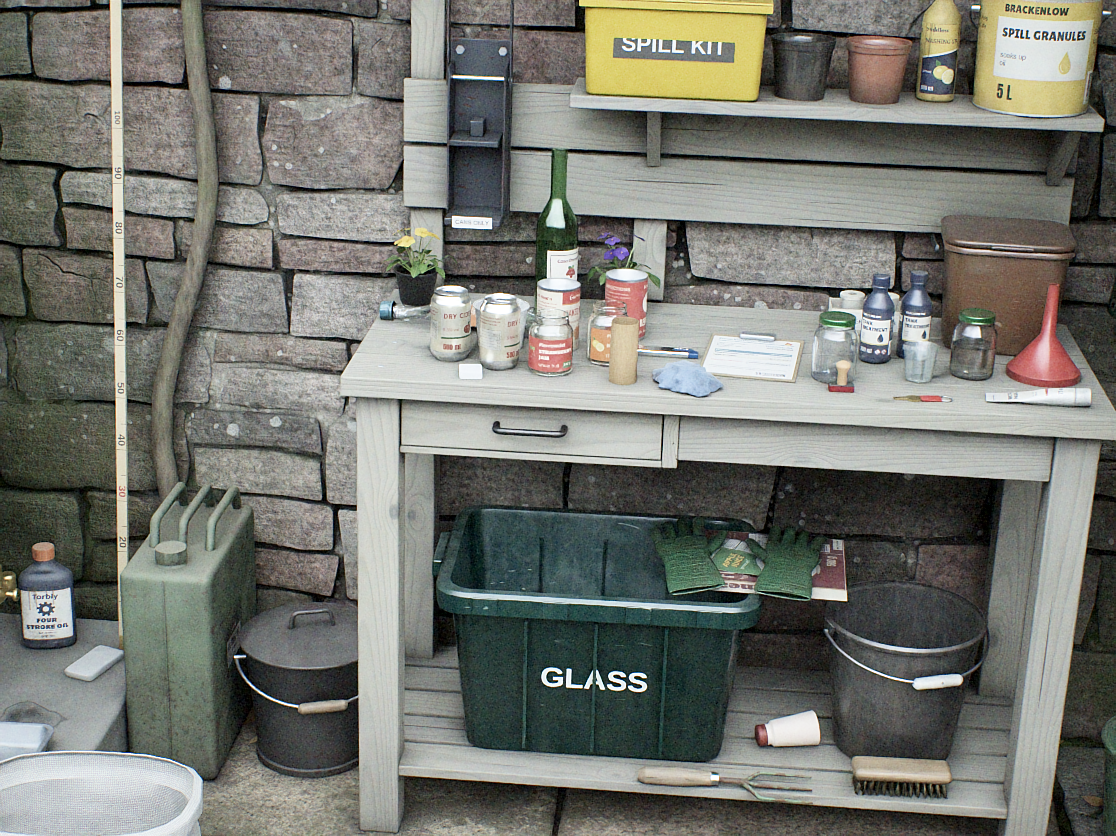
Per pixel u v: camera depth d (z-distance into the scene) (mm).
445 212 3438
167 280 3522
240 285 3517
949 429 2910
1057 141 3172
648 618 3125
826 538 3380
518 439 3020
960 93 3287
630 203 3338
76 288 3547
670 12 3039
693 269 3428
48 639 3568
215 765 3418
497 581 3524
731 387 2975
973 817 3393
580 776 3226
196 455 3645
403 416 3024
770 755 3313
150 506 3688
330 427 3606
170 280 3522
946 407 2915
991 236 3131
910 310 3102
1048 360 3030
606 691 3226
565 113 3293
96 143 3451
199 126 3365
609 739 3269
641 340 3194
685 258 3449
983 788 3229
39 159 3469
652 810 3384
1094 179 3314
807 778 3242
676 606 3123
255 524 3684
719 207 3326
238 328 3540
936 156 3262
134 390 3616
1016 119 3049
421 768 3239
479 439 3026
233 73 3376
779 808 3402
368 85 3360
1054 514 2973
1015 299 3131
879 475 3535
